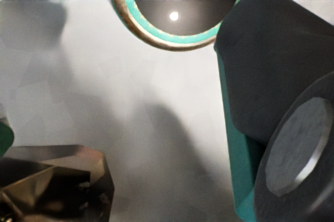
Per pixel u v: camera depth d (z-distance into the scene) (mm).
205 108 239
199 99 238
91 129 230
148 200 243
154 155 239
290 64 80
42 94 222
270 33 89
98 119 229
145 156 238
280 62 81
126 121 232
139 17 216
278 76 79
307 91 66
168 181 243
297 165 59
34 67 219
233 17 101
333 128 58
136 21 216
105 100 228
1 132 77
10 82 218
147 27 217
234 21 100
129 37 225
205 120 241
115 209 240
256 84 82
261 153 77
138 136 235
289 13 98
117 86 228
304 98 66
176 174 243
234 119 82
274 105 75
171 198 245
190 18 219
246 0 101
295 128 63
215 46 108
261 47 88
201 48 233
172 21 218
